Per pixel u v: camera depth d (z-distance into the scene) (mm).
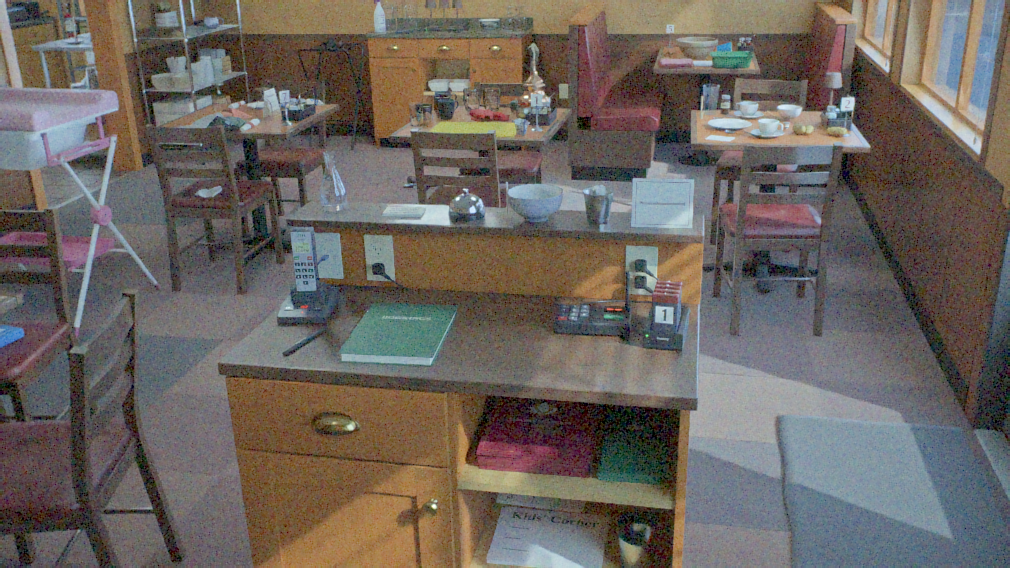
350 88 7779
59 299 3176
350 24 7580
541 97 4435
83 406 2111
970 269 3397
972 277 3368
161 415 3502
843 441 3197
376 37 7104
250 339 1963
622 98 6803
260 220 5137
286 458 1914
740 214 3877
